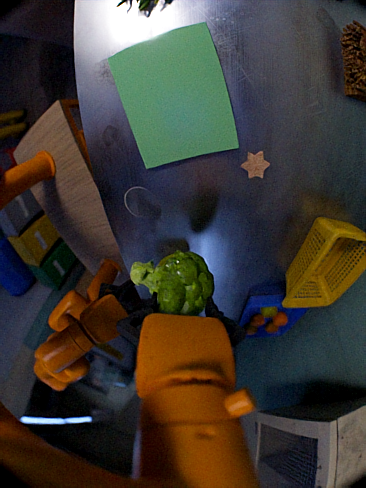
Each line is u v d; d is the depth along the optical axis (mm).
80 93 193
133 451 2004
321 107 169
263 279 459
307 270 289
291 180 269
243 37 122
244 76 169
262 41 120
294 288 328
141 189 323
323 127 191
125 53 145
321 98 159
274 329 599
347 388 226
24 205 976
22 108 687
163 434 51
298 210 306
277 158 249
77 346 258
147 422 62
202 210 340
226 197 314
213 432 52
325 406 229
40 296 1417
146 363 114
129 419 2823
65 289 1491
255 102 195
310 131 203
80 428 2234
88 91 193
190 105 206
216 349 138
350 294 353
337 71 113
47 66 502
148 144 253
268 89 176
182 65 162
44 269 1238
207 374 97
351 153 201
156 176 302
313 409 244
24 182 346
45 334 1107
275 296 496
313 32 78
